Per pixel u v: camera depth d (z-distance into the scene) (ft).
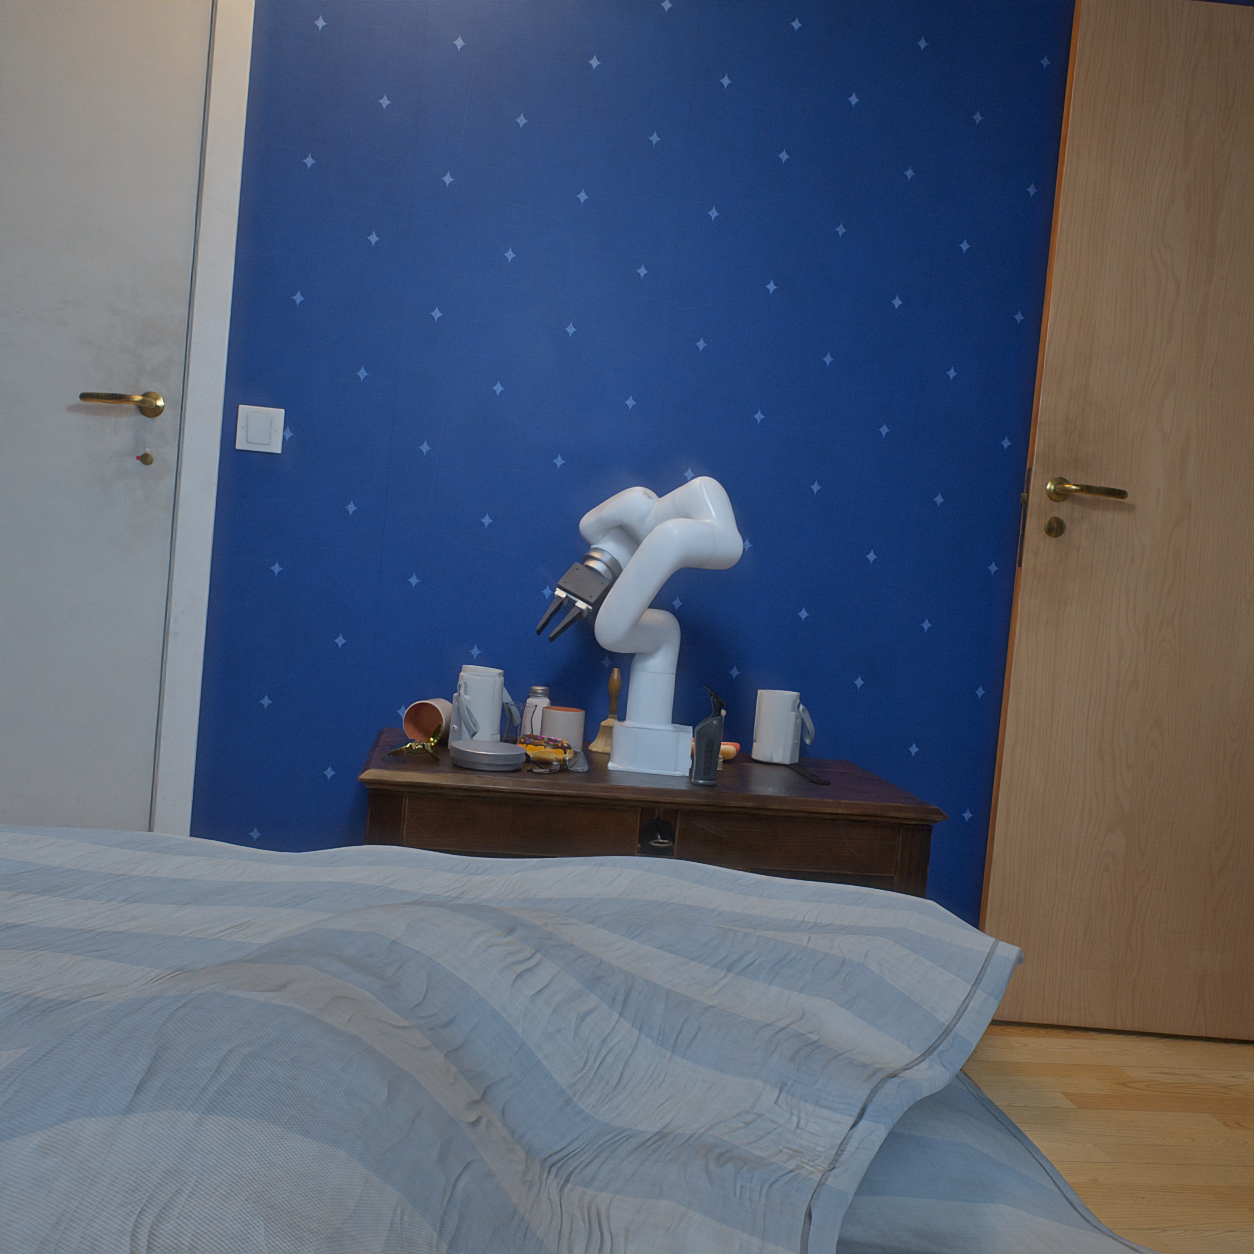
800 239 8.459
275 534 8.120
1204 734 8.325
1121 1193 6.086
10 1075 0.956
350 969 1.287
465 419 8.237
